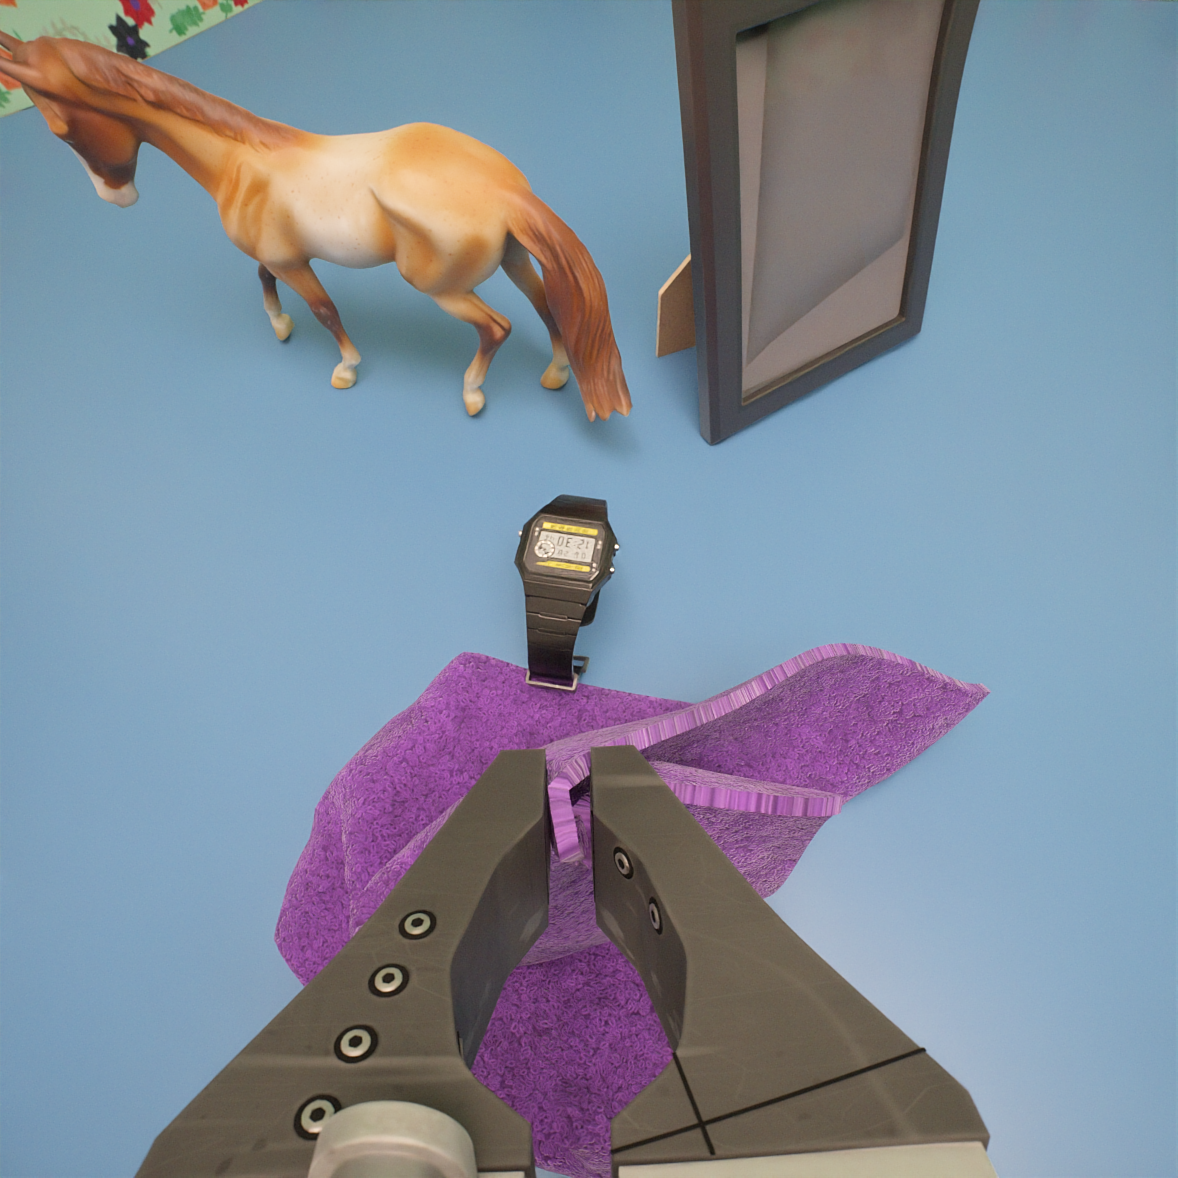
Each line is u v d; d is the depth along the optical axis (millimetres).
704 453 367
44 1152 249
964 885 276
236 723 313
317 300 347
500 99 506
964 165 460
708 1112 86
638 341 401
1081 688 307
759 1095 88
